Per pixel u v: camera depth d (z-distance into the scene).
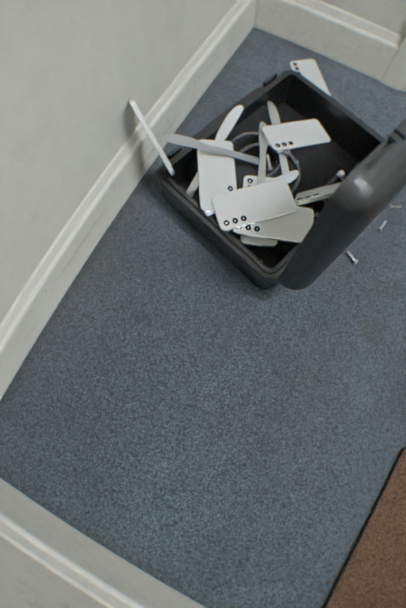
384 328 0.714
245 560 0.611
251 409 0.677
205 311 0.720
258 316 0.719
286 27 0.864
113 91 0.557
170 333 0.710
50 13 0.375
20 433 0.662
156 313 0.719
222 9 0.734
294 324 0.715
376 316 0.720
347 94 0.854
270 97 0.770
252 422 0.671
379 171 0.320
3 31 0.338
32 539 0.529
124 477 0.646
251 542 0.619
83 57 0.456
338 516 0.629
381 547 0.606
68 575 0.505
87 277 0.736
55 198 0.567
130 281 0.734
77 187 0.609
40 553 0.517
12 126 0.412
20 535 0.528
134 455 0.655
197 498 0.638
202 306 0.723
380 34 0.772
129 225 0.763
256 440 0.663
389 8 0.721
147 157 0.762
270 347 0.704
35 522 0.572
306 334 0.711
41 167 0.499
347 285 0.735
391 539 0.609
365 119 0.836
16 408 0.673
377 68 0.840
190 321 0.716
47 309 0.691
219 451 0.658
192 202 0.671
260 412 0.675
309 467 0.651
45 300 0.668
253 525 0.626
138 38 0.538
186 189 0.777
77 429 0.665
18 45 0.361
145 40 0.557
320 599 0.595
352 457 0.655
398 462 0.641
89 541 0.607
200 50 0.737
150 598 0.539
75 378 0.688
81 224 0.658
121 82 0.563
